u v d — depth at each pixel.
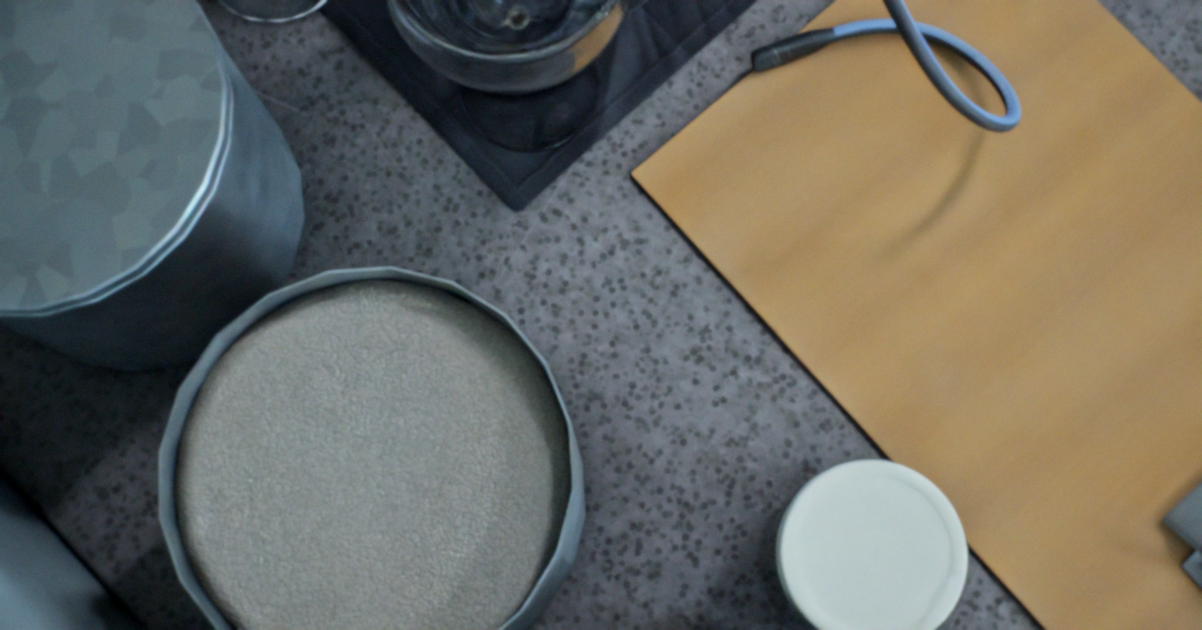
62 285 0.503
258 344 0.513
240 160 0.546
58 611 0.549
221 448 0.505
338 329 0.513
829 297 0.640
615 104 0.663
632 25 0.671
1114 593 0.610
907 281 0.641
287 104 0.666
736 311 0.642
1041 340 0.634
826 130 0.657
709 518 0.622
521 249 0.650
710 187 0.652
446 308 0.515
